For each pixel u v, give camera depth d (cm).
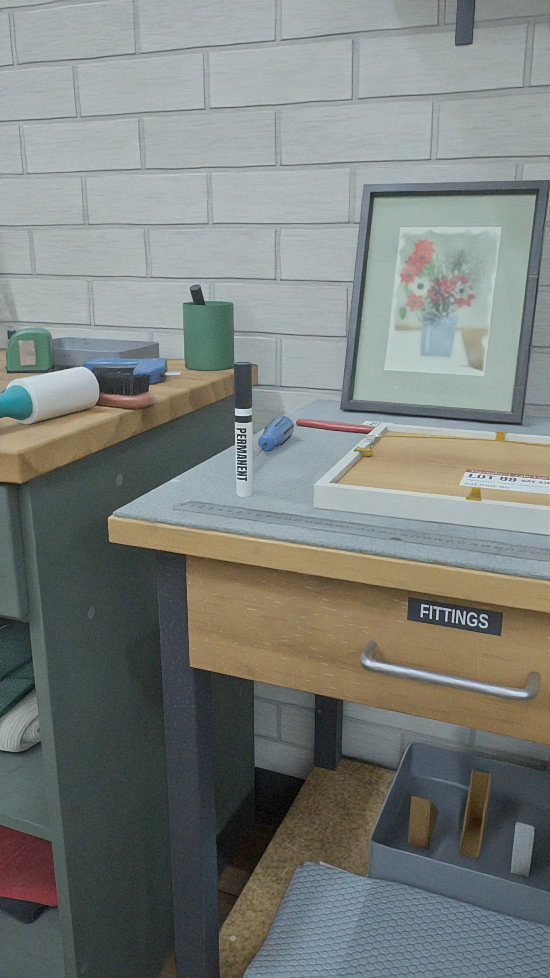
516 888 107.3
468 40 108.7
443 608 68.6
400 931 103.6
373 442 94.5
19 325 150.5
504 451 91.2
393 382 117.4
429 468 84.7
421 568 66.1
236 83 122.6
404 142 115.8
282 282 128.6
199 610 78.5
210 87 124.3
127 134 131.7
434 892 112.6
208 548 73.5
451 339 114.4
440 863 110.8
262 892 114.6
